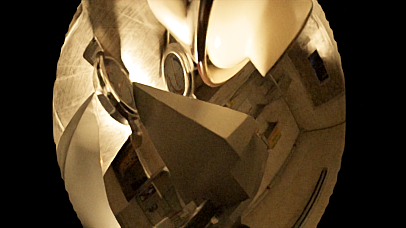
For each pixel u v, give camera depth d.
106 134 0.129
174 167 0.053
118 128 0.149
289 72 1.339
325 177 0.403
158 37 0.106
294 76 1.264
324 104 0.756
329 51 0.342
